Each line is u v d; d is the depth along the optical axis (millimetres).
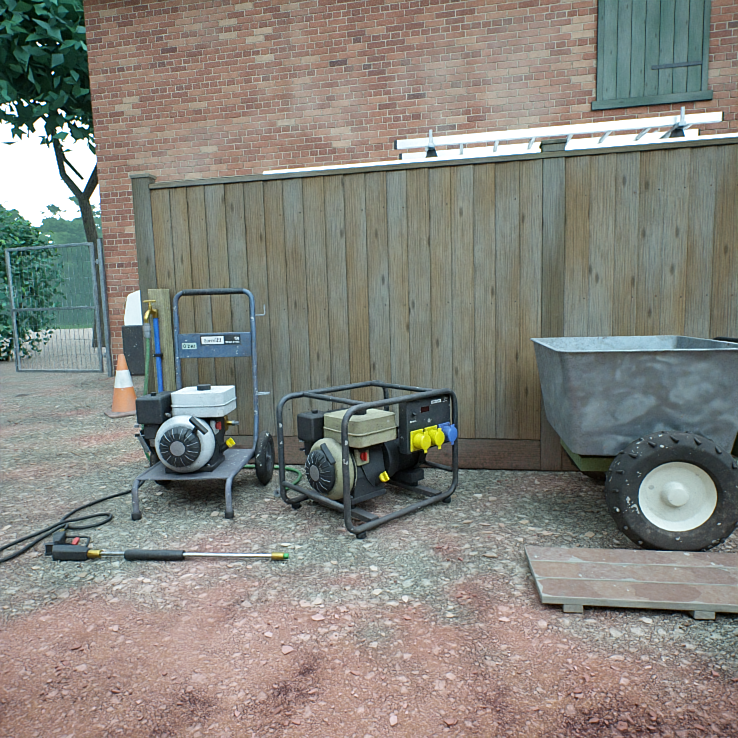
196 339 2551
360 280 2610
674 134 3842
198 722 1049
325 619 1386
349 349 2664
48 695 1137
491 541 1816
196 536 1927
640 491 1648
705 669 1156
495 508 2111
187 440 2064
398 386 2271
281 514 2118
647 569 1496
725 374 1616
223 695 1121
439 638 1291
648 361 1645
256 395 2556
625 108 5686
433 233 2524
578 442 1757
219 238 2714
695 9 5454
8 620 1426
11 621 1420
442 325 2564
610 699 1078
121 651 1278
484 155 3922
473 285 2513
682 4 5469
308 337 2691
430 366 2595
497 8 5795
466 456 2614
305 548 1806
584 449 1755
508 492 2288
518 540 1811
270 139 6406
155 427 2135
